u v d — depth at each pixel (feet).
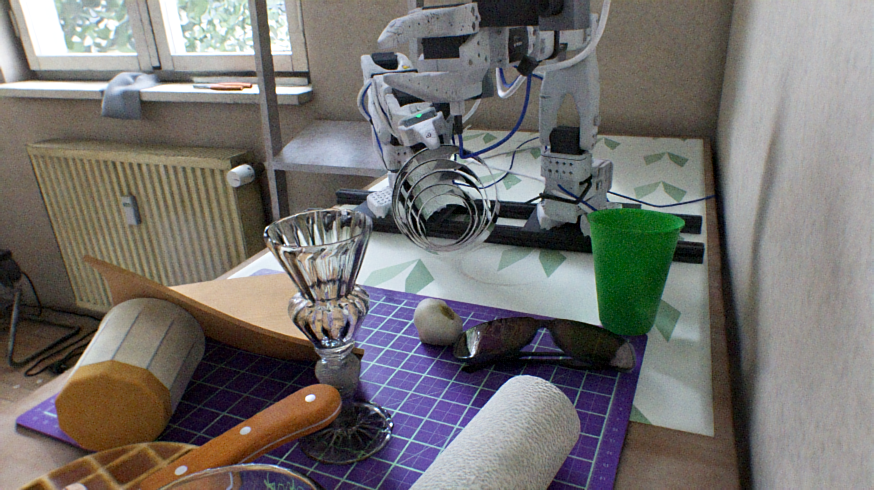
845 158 0.883
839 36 1.001
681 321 1.892
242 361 1.763
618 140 4.134
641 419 1.474
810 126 1.146
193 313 1.581
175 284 6.178
